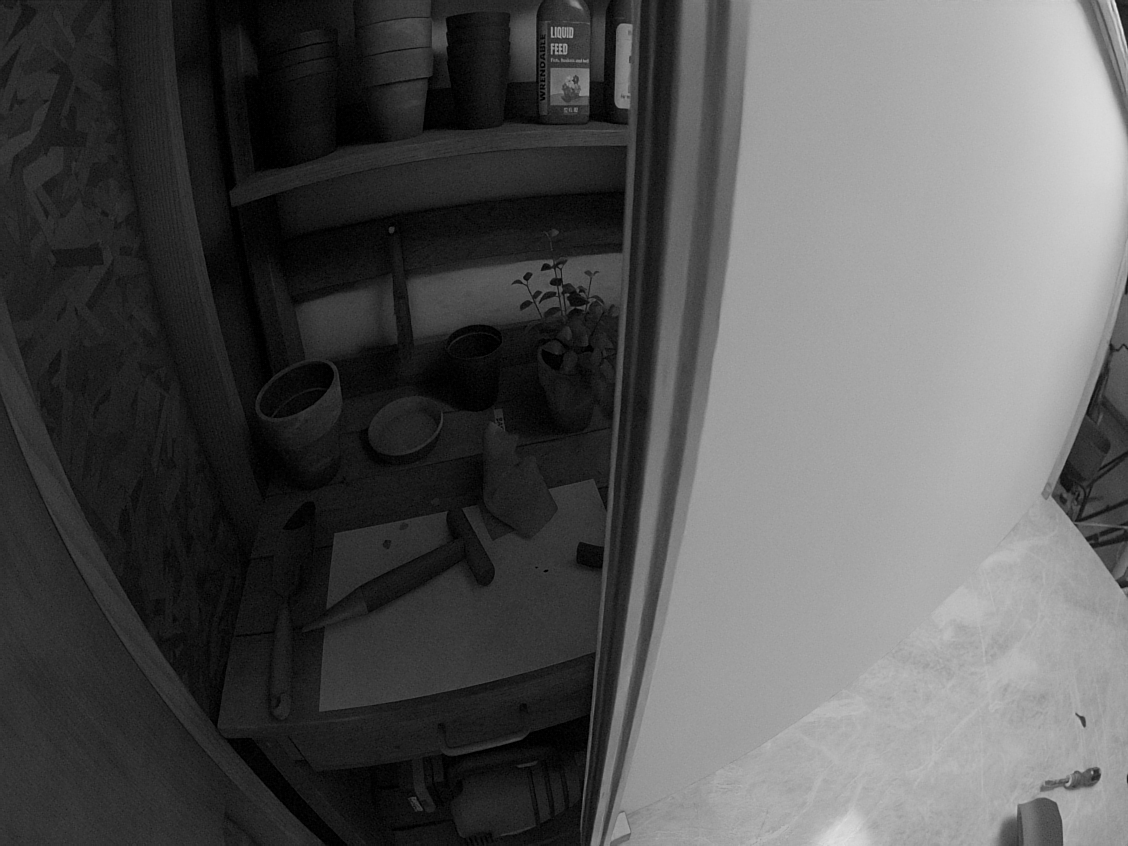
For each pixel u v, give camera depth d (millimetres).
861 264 222
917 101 183
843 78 168
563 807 851
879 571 437
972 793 439
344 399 858
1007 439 474
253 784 471
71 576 223
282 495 665
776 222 193
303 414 595
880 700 595
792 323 224
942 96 185
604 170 838
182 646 476
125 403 412
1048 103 213
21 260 207
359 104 636
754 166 178
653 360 171
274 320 677
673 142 134
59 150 246
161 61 362
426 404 814
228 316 692
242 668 450
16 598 149
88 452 328
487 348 868
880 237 217
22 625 150
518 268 880
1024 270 301
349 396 859
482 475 717
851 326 241
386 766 964
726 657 377
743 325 214
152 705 307
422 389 883
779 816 499
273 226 652
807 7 148
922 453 353
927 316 265
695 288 167
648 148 151
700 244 159
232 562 683
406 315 783
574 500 682
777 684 468
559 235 845
